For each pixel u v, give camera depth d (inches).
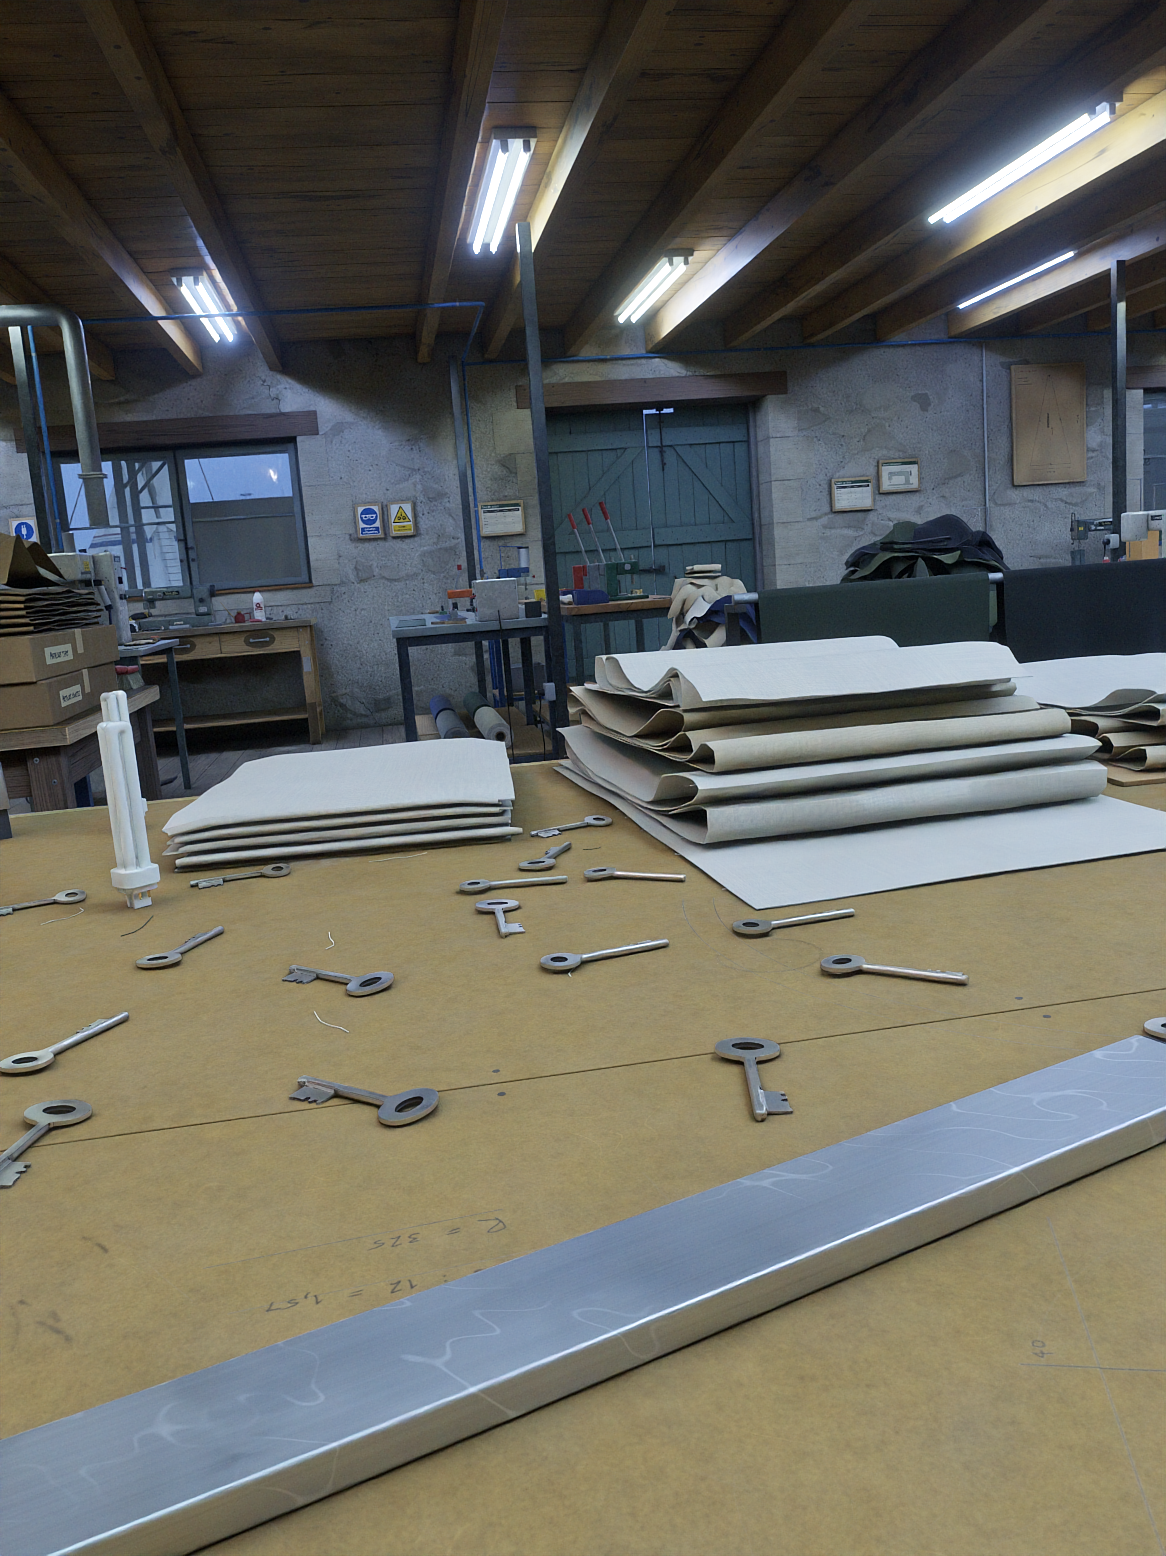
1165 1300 16.20
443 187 201.50
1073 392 385.40
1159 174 235.72
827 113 197.40
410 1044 27.32
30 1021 30.76
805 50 154.66
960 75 164.71
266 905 40.44
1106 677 63.30
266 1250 19.20
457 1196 20.44
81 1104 24.93
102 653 119.99
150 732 138.79
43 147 182.73
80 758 110.75
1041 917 32.88
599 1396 15.21
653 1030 27.06
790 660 46.80
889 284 306.27
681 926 34.60
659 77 177.54
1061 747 45.31
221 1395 14.78
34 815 61.77
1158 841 39.30
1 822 55.78
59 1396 15.97
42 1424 15.44
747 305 341.07
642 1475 13.82
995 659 47.31
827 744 43.51
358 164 204.57
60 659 106.17
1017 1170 18.68
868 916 34.17
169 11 145.64
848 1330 16.12
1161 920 31.84
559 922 35.92
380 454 355.11
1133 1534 12.44
